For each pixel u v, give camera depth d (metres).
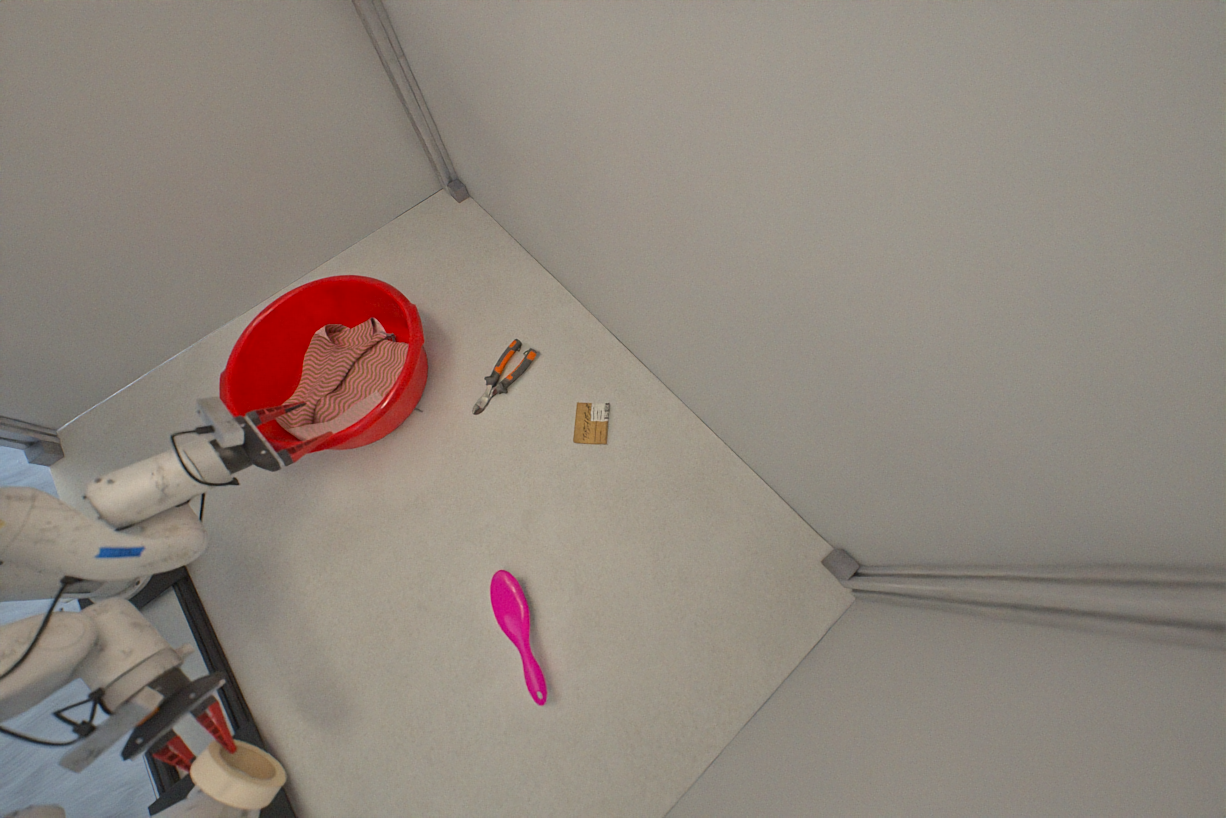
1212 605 0.276
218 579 0.818
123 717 0.496
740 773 0.598
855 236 0.347
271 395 0.895
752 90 0.334
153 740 0.558
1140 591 0.320
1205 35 0.171
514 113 0.659
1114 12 0.184
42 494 0.504
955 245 0.293
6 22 0.568
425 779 0.689
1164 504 0.296
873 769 0.431
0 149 0.637
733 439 0.821
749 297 0.503
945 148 0.262
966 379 0.352
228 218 0.886
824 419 0.545
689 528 0.811
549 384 0.934
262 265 0.995
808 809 0.453
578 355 0.957
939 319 0.337
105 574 0.543
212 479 0.620
